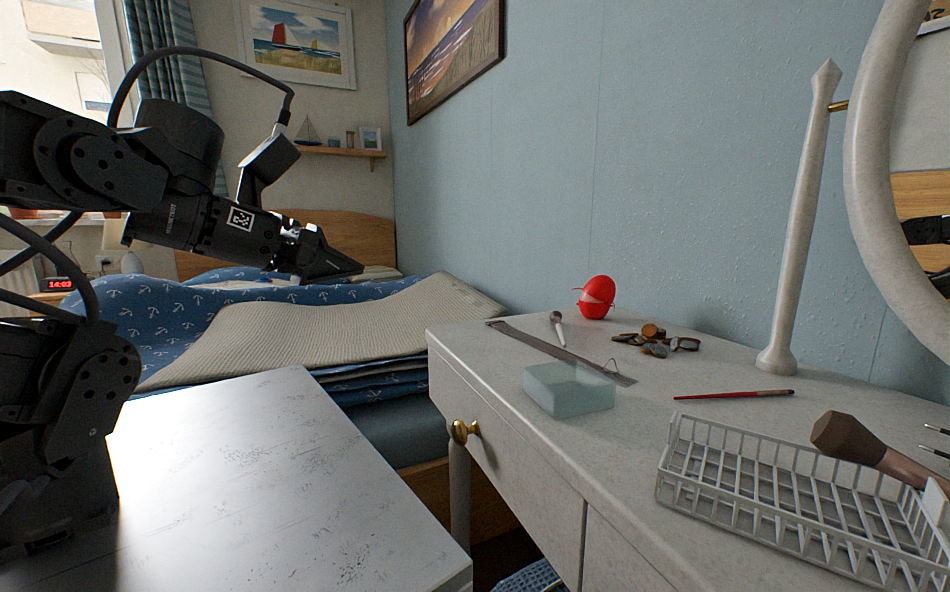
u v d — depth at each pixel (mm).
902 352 453
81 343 251
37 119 235
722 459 314
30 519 242
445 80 1610
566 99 951
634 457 324
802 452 332
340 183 2520
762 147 567
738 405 412
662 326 695
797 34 517
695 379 476
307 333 1209
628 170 796
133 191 277
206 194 343
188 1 1941
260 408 430
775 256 565
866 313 479
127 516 278
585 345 595
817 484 293
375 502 292
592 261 919
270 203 2373
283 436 377
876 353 474
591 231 913
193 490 304
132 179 276
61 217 1948
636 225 790
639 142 765
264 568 238
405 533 264
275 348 1031
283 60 2251
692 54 651
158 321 1206
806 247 463
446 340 615
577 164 936
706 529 251
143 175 283
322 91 2376
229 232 346
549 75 1003
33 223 1887
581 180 928
